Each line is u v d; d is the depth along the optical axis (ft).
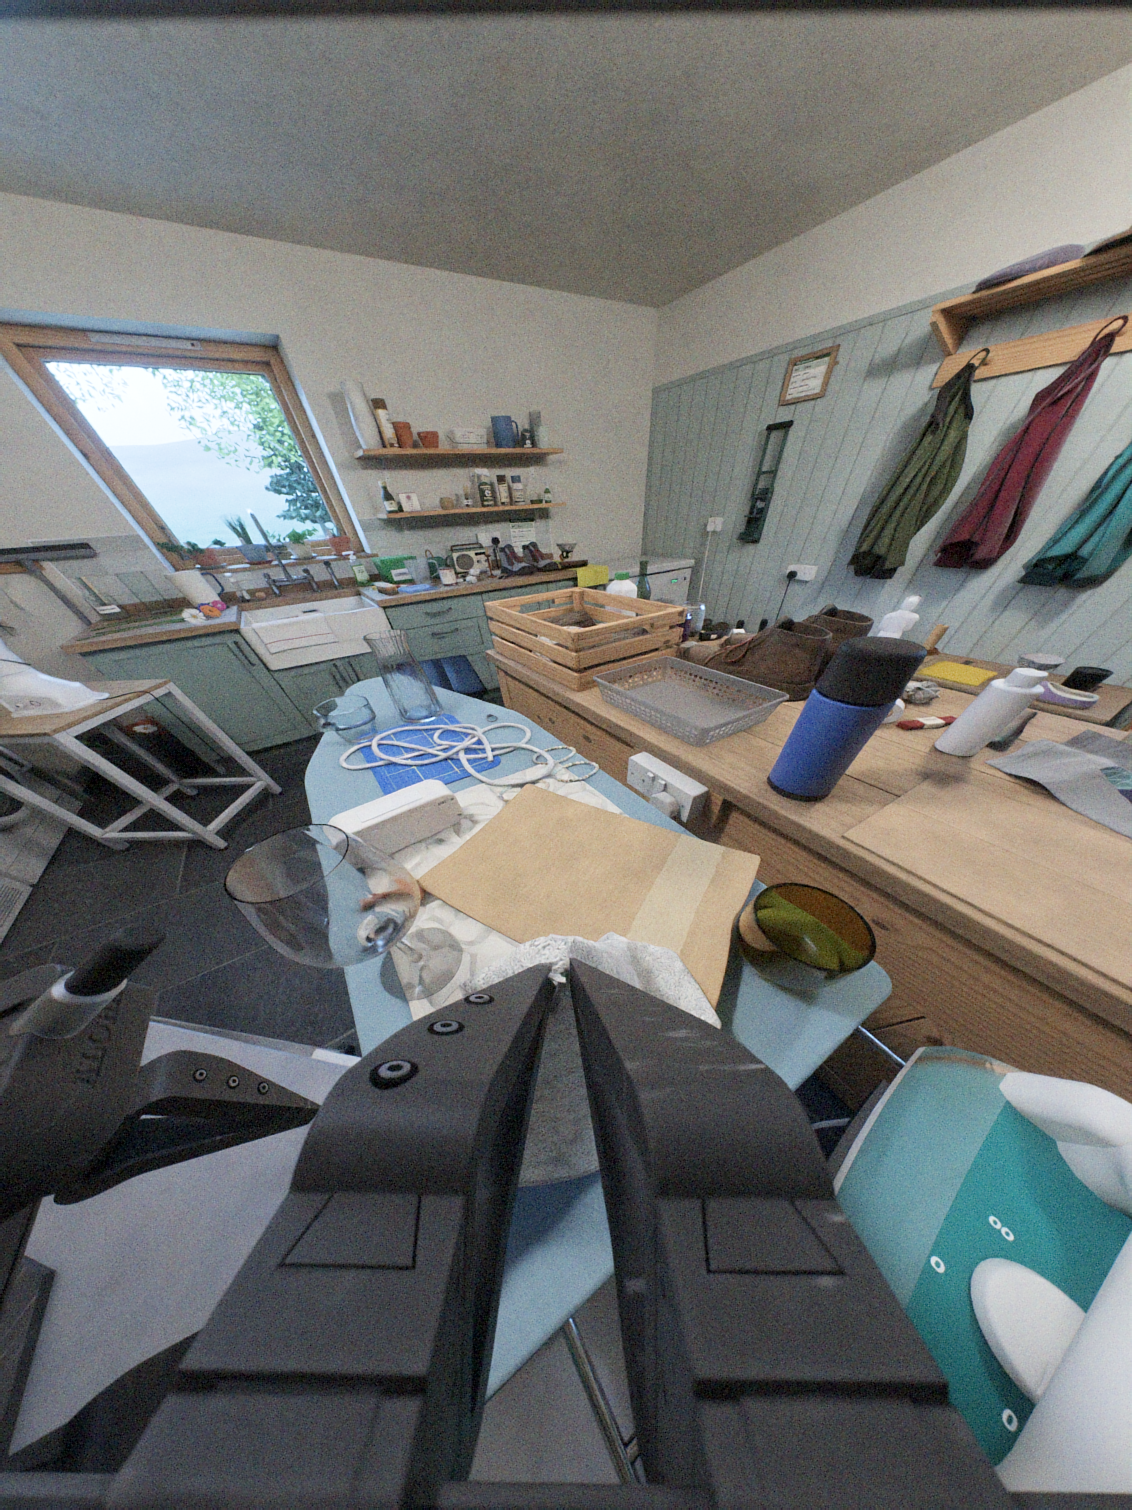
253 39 2.665
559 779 1.796
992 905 1.217
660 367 7.335
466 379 6.206
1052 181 3.670
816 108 3.408
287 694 6.177
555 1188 0.737
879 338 5.004
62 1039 0.254
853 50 2.970
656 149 3.710
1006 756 1.821
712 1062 0.178
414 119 3.280
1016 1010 1.291
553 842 1.471
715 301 6.173
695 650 2.888
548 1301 0.633
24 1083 0.224
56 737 3.430
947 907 1.249
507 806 1.646
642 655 2.914
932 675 5.314
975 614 5.539
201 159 3.516
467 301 5.676
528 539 8.299
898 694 1.255
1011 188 3.842
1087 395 3.836
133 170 3.581
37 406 4.582
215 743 6.129
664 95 3.214
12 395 4.393
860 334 5.114
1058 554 4.330
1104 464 4.168
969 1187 0.596
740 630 3.292
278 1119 0.540
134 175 3.633
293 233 4.500
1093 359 3.748
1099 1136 0.574
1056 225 3.755
